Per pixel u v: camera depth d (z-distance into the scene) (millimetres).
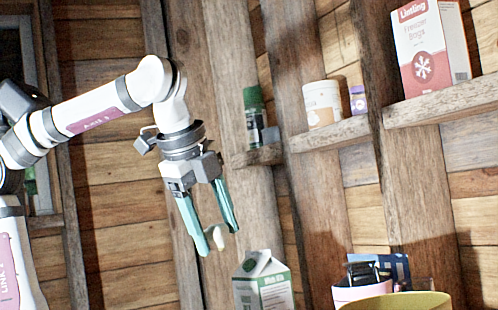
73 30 2444
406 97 1271
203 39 2443
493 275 1246
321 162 1695
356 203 1668
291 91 1685
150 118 2525
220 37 2077
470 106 1061
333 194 1697
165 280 2469
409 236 1281
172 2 2411
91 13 2481
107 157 2438
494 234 1232
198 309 2351
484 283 1271
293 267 2035
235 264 2383
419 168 1312
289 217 2022
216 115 2426
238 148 2055
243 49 2105
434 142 1336
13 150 858
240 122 2068
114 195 2432
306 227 1653
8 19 2321
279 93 1678
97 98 832
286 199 2028
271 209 2075
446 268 1309
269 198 2077
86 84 2440
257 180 2067
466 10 1244
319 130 1515
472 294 1306
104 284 2374
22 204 966
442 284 1300
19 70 4460
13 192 898
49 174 2301
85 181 2393
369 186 1606
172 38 2422
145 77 815
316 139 1532
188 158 847
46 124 843
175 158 847
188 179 854
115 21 2515
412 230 1286
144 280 2436
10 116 928
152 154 2510
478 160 1253
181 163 844
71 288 2254
